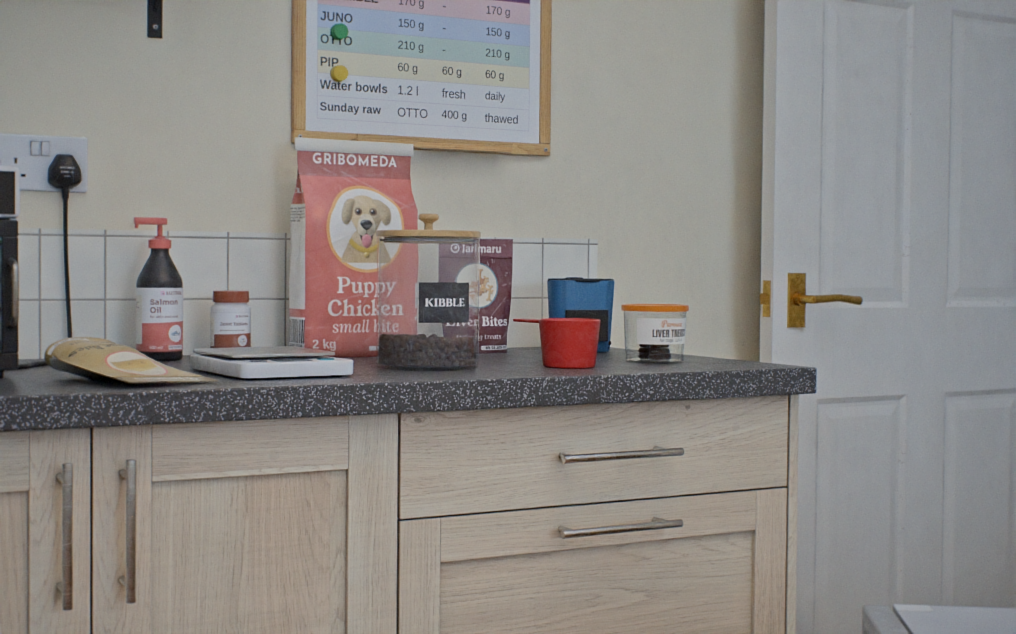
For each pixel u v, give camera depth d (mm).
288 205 2442
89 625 1723
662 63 2806
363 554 1894
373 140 2459
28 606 1692
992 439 3103
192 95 2356
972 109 3039
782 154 2768
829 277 2846
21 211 2231
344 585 1891
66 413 1663
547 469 2027
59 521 1702
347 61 2475
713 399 2165
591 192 2736
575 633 2068
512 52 2632
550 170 2690
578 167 2720
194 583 1793
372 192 2371
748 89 2910
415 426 1925
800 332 2807
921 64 2954
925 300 2982
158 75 2328
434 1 2552
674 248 2833
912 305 2963
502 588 2007
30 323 2236
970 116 3037
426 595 1941
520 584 2021
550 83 2666
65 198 2238
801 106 2790
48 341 2250
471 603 1984
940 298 3004
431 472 1939
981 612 2383
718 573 2190
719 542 2189
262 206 2420
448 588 1966
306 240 2300
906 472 2969
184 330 2355
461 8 2578
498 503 1990
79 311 2272
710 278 2878
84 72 2271
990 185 3075
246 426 1811
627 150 2772
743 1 2897
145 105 2319
